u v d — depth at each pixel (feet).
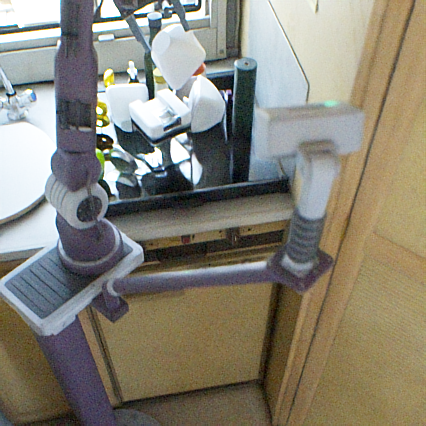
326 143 1.632
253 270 2.157
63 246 3.272
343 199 3.269
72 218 2.971
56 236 3.936
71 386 4.052
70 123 2.674
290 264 1.964
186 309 4.863
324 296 4.069
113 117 4.191
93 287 3.298
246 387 6.549
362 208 3.224
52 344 3.537
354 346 4.290
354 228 3.377
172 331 5.128
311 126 1.608
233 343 5.515
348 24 2.681
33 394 5.734
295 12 3.386
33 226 3.994
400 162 2.874
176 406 6.440
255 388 6.539
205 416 6.364
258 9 4.116
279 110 1.686
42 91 4.851
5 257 3.907
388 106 2.671
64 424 6.354
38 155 4.288
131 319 4.845
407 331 3.762
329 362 4.697
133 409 6.433
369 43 2.485
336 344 4.434
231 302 4.894
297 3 3.327
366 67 2.578
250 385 6.562
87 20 2.373
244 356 5.785
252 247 4.411
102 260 3.298
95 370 4.134
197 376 5.982
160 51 3.531
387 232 3.263
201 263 4.374
